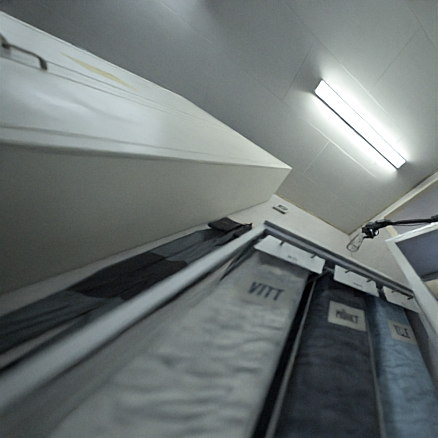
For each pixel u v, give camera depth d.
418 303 0.751
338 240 1.965
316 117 1.440
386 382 0.405
